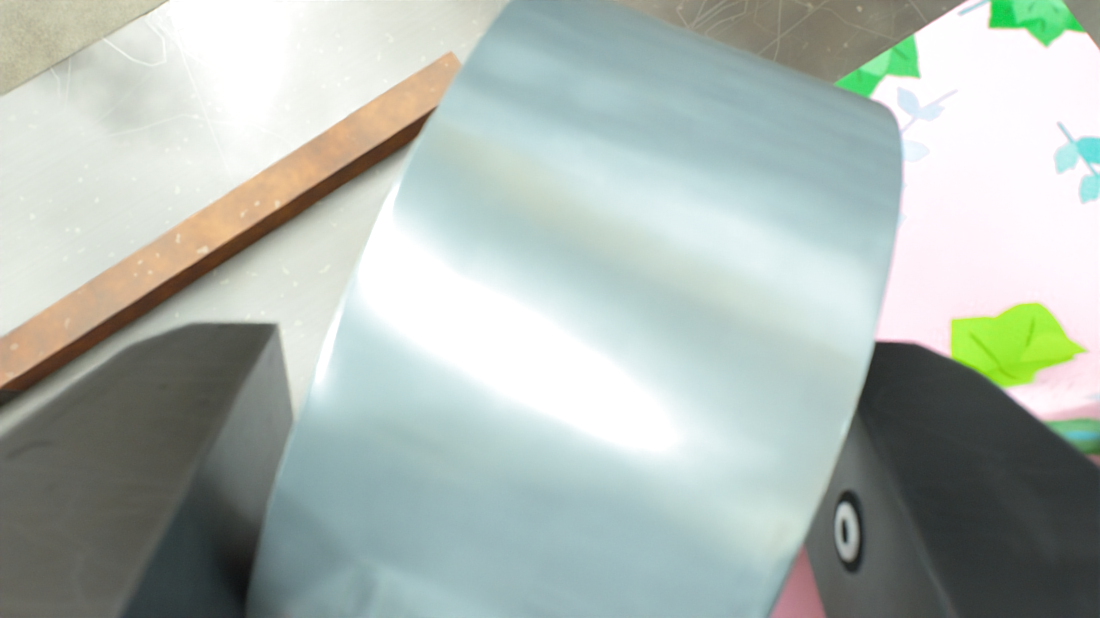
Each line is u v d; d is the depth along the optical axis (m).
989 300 0.192
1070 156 0.197
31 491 0.075
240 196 0.187
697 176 0.087
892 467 0.079
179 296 0.194
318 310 0.193
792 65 0.202
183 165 0.198
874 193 0.090
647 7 0.204
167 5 0.204
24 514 0.073
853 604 0.086
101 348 0.192
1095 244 0.194
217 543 0.082
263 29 0.203
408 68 0.202
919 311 0.192
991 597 0.067
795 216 0.086
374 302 0.081
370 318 0.081
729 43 0.203
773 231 0.085
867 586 0.083
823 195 0.088
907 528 0.074
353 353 0.081
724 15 0.204
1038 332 0.191
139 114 0.200
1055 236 0.195
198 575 0.078
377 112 0.190
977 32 0.202
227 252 0.191
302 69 0.202
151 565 0.069
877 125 0.100
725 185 0.087
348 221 0.196
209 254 0.186
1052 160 0.197
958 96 0.199
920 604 0.071
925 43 0.201
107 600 0.065
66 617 0.064
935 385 0.090
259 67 0.202
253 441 0.091
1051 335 0.191
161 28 0.203
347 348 0.081
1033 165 0.197
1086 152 0.197
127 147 0.199
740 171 0.088
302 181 0.188
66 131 0.199
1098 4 0.204
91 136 0.199
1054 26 0.202
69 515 0.073
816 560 0.099
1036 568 0.069
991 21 0.202
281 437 0.100
